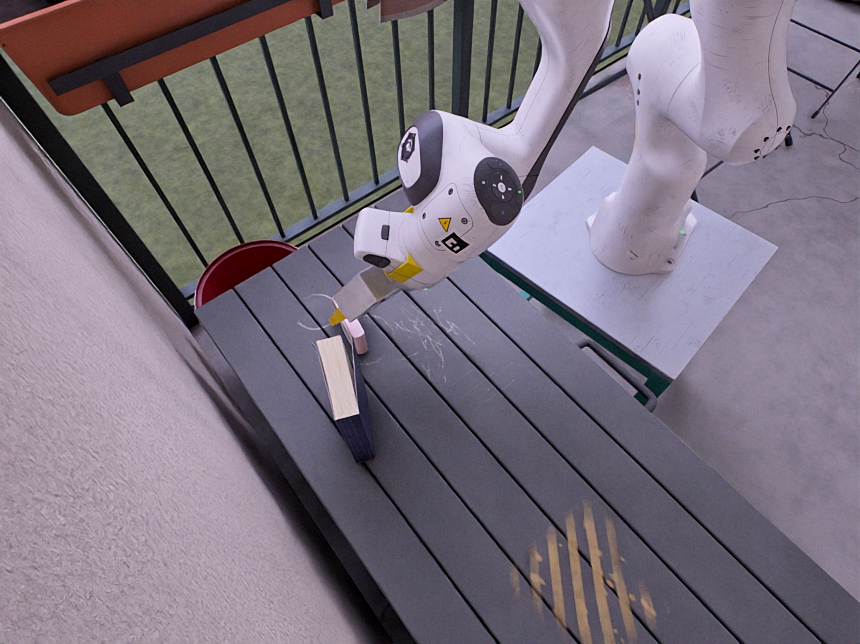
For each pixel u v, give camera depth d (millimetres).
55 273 435
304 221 1561
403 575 673
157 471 340
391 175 1654
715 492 718
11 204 450
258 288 914
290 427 780
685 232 993
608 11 490
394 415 788
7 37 676
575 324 947
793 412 1338
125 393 393
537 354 835
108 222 1134
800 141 1860
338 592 791
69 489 213
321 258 946
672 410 1348
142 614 202
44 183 719
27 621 142
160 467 352
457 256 577
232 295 908
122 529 235
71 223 710
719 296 927
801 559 673
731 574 665
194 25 800
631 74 752
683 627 636
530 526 701
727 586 658
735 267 959
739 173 1785
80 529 200
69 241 601
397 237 617
